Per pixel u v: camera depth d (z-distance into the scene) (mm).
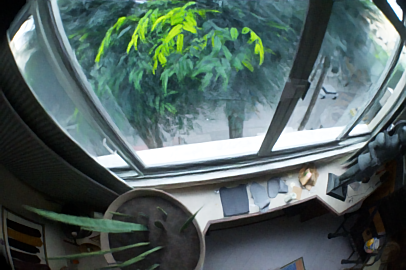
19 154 262
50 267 408
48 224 651
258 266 1333
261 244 1473
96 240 738
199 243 559
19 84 118
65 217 206
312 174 998
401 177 775
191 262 514
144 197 660
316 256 1284
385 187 1095
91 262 722
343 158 1152
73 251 734
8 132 158
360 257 788
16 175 401
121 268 471
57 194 726
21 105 163
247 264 1359
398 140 368
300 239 1446
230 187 1082
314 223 1525
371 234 889
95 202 885
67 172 442
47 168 392
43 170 402
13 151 231
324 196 993
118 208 626
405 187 524
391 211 680
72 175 471
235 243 1501
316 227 1493
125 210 623
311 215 1356
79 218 253
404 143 313
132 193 638
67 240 775
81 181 531
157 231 583
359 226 955
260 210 977
